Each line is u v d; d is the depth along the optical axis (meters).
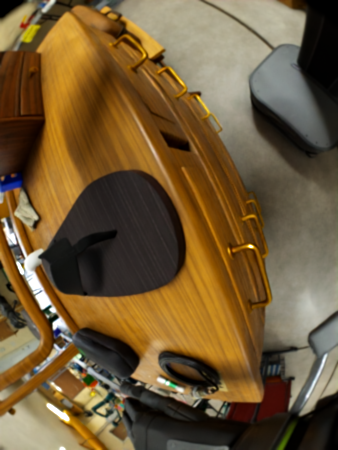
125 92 0.099
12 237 4.511
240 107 0.664
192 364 0.159
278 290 0.901
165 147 0.116
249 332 0.185
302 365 0.934
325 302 0.735
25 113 0.122
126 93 0.099
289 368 1.018
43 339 0.258
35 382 0.199
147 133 0.103
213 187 0.247
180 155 0.169
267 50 0.409
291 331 0.923
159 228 0.106
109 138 0.117
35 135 0.166
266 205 0.794
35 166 0.196
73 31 0.079
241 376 0.143
